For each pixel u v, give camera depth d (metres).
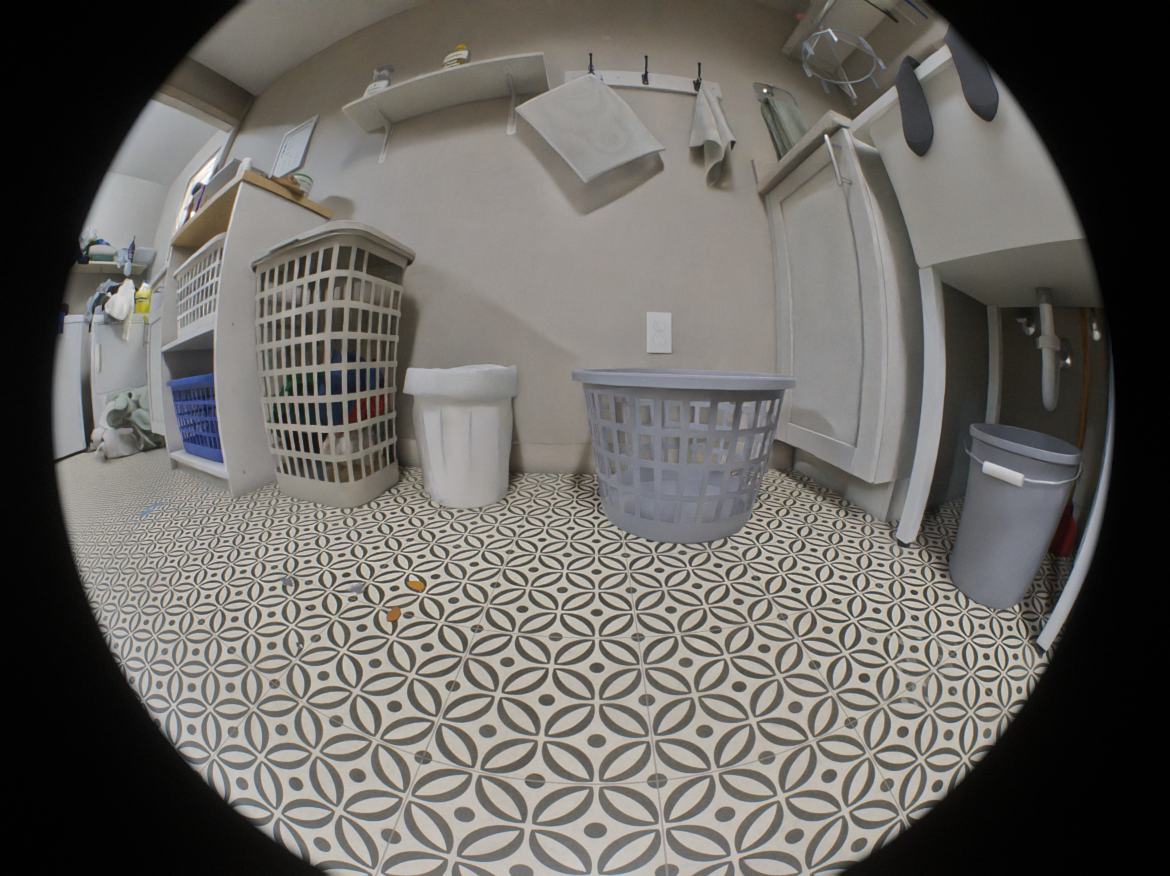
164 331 0.503
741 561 0.485
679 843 0.076
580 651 0.320
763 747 0.156
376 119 0.766
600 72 0.772
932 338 0.352
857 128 0.344
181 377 0.625
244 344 0.590
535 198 0.873
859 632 0.258
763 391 0.489
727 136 0.702
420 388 0.636
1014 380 0.337
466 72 0.648
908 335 0.451
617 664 0.298
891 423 0.476
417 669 0.262
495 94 0.790
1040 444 0.160
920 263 0.345
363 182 0.865
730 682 0.249
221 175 0.638
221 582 0.260
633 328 0.918
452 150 0.850
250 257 0.550
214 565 0.285
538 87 0.776
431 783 0.126
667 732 0.199
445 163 0.857
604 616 0.383
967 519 0.252
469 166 0.859
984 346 0.433
